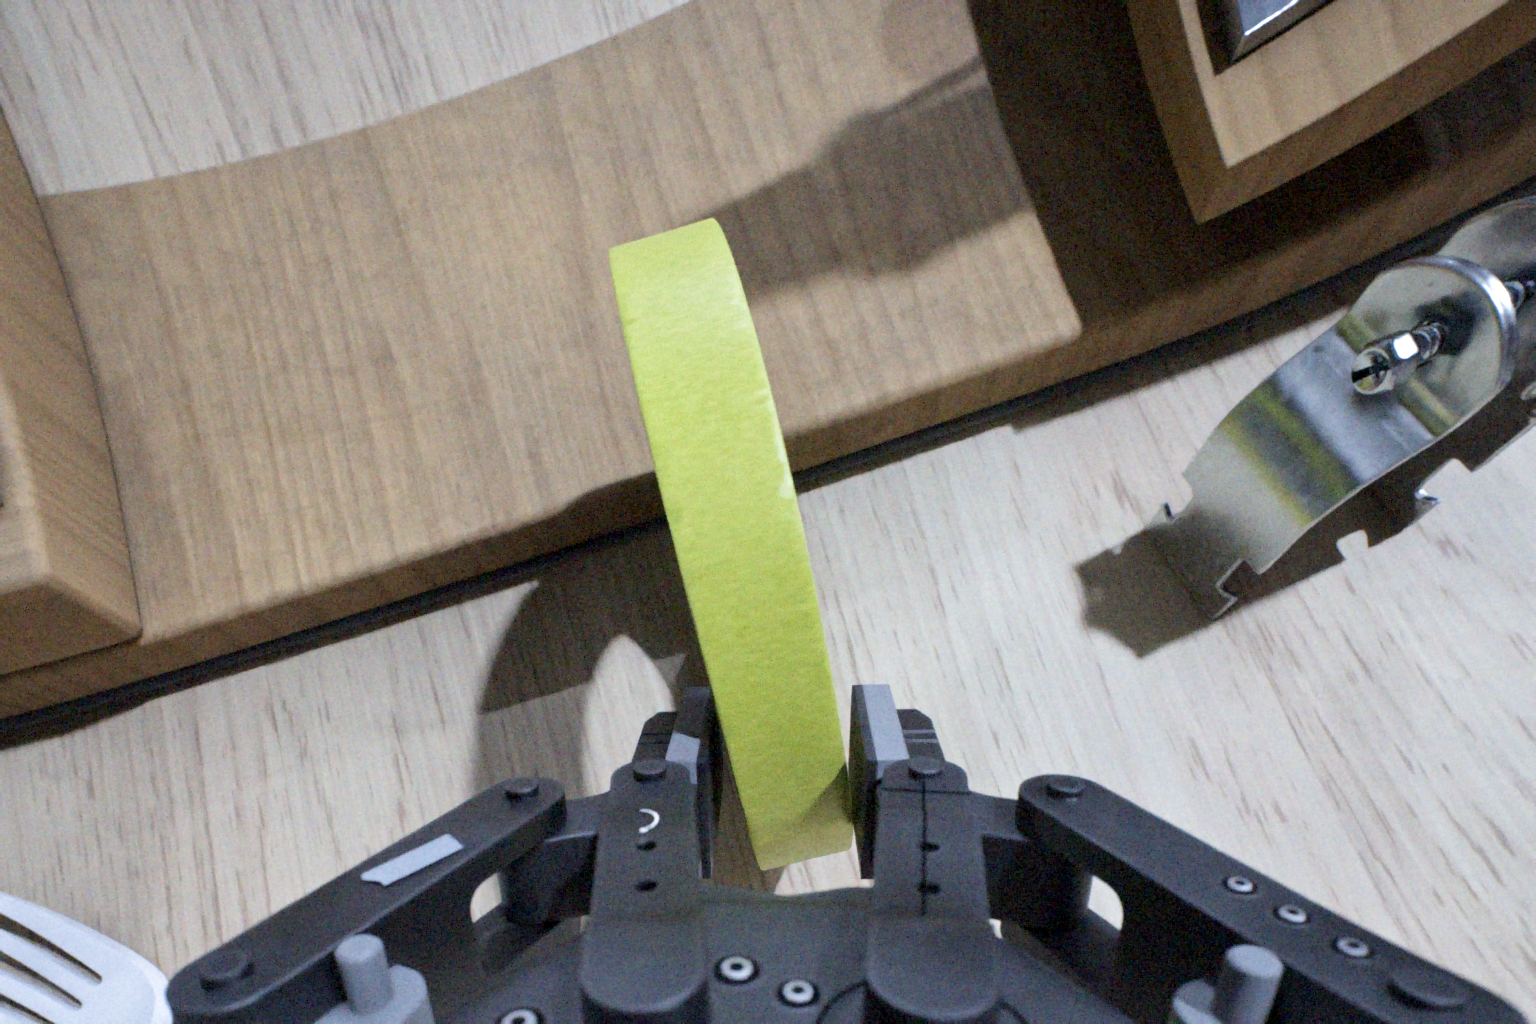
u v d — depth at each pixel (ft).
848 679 0.839
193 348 0.909
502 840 0.409
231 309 0.915
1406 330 0.613
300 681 0.907
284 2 1.091
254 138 1.064
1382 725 0.774
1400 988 0.294
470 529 0.829
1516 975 0.722
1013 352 0.805
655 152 0.899
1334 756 0.773
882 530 0.870
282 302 0.911
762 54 0.907
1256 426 0.690
